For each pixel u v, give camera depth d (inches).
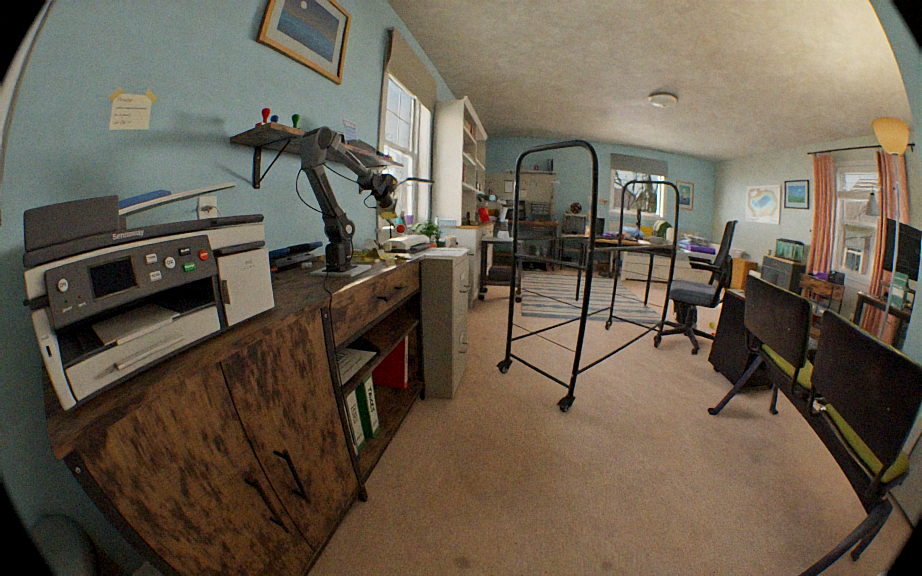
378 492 33.08
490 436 46.32
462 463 40.01
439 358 55.16
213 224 13.22
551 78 100.64
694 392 53.21
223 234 14.16
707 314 106.26
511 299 63.70
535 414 52.14
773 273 104.48
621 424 46.97
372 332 45.61
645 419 47.32
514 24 64.87
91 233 5.40
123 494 4.44
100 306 5.62
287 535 16.14
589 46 71.12
